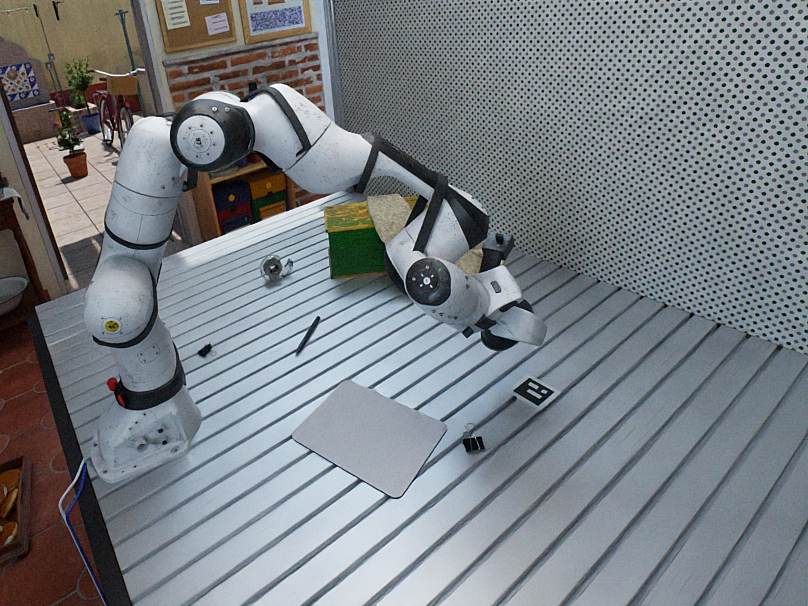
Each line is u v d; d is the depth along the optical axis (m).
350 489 0.856
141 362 0.895
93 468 0.950
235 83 3.446
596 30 1.111
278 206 3.563
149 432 0.936
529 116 1.317
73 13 8.232
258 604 0.695
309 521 0.799
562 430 0.894
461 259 1.454
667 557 0.689
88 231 4.163
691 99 1.001
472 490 0.811
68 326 1.422
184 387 0.991
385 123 1.798
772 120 0.905
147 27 3.045
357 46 1.792
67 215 4.589
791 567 0.639
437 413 0.967
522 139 1.356
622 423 0.901
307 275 1.514
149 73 3.241
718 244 1.040
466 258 1.433
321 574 0.722
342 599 0.687
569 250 1.340
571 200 1.291
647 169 1.113
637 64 1.064
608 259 1.256
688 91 1.001
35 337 1.396
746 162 0.957
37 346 1.355
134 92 5.910
